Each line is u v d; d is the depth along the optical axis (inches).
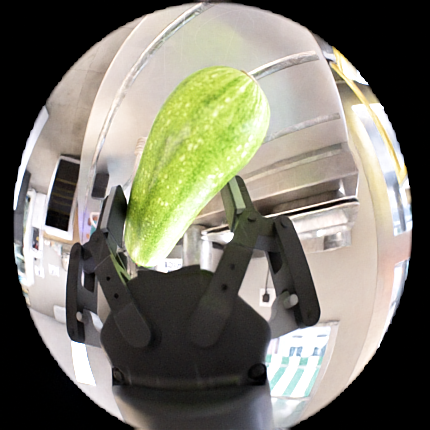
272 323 2.61
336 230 16.84
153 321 2.35
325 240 20.38
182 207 3.72
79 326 2.03
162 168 3.02
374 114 9.91
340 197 9.21
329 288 22.74
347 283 20.13
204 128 2.40
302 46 2.66
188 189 3.28
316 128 7.38
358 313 16.30
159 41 3.10
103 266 2.60
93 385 31.03
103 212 3.82
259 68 4.64
